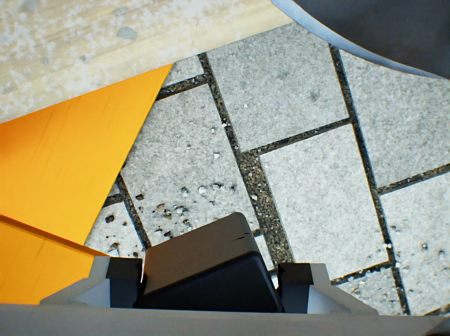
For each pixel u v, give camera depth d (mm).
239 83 1120
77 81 426
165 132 1140
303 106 1143
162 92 1120
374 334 212
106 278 254
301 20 125
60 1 408
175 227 1204
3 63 418
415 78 1142
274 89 1128
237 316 219
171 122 1135
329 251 1244
